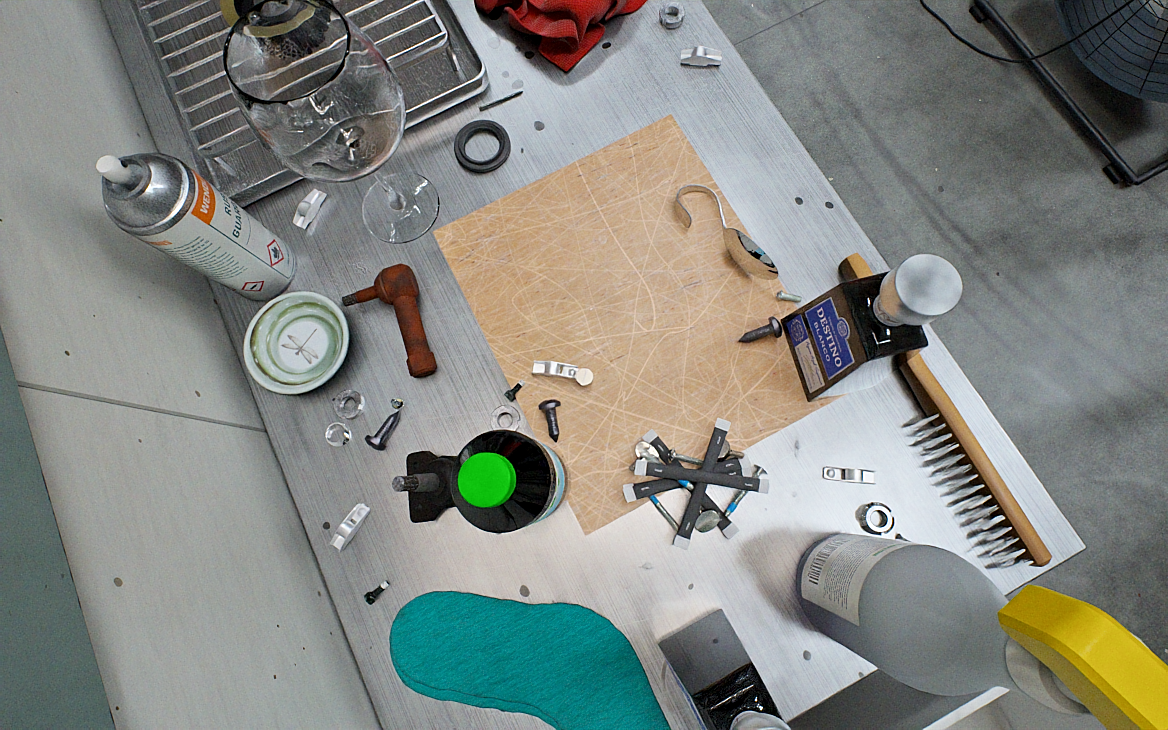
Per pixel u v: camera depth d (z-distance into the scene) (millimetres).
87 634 278
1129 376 1395
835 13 1662
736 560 495
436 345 551
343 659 487
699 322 543
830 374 464
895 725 523
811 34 1650
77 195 455
